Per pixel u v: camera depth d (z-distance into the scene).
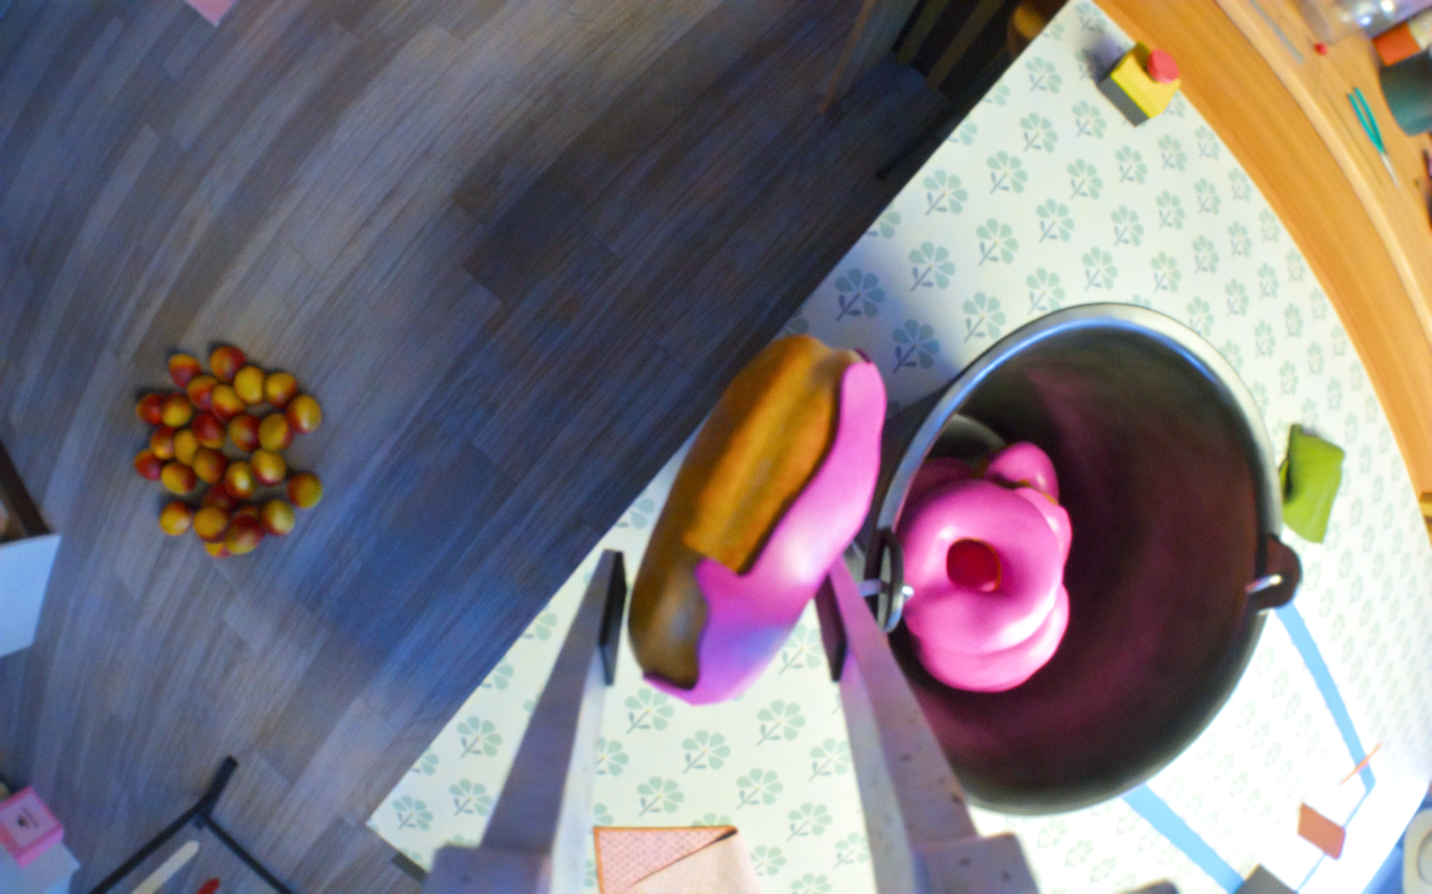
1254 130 0.559
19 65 1.211
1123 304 0.286
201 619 1.374
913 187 0.543
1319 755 0.608
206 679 1.381
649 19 1.357
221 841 1.274
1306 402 0.575
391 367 1.372
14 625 1.212
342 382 1.367
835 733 0.563
